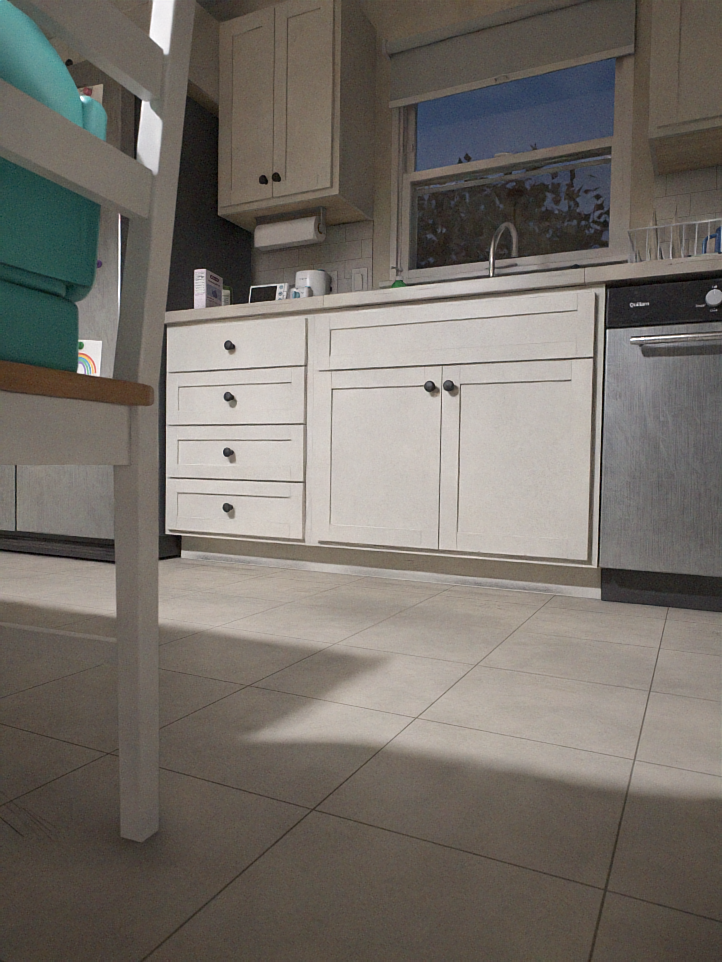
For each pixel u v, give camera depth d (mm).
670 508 1776
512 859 662
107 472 2380
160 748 902
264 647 1396
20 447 550
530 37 2484
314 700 1092
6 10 544
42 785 795
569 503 1888
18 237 586
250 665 1272
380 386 2131
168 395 2505
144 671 680
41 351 624
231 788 796
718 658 1371
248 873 633
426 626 1598
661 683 1207
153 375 682
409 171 2800
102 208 2360
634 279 1808
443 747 920
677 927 568
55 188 619
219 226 2802
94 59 582
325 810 749
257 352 2329
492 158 2609
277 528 2311
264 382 2320
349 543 2215
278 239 2710
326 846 679
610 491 1840
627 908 592
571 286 1918
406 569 2226
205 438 2436
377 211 2791
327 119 2517
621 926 568
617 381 1826
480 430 2002
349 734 959
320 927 561
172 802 761
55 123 543
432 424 2059
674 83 2010
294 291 2357
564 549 1897
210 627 1554
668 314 1764
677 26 2003
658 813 755
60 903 586
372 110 2760
